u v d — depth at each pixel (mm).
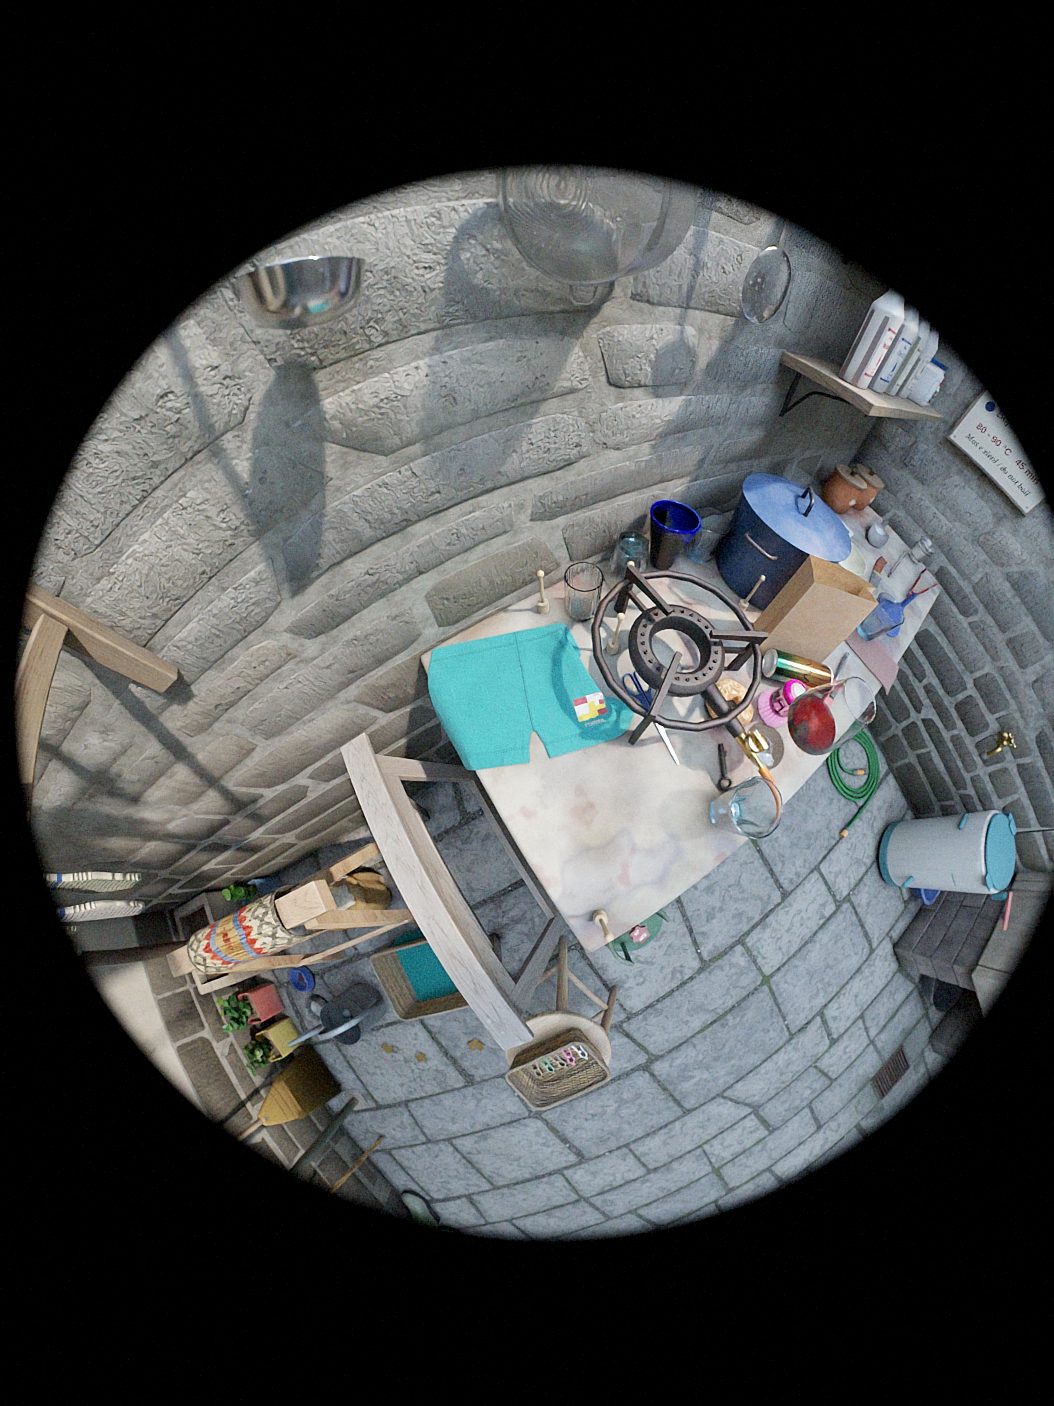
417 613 514
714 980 990
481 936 572
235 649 332
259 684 406
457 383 239
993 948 438
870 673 567
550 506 467
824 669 512
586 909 452
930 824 852
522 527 479
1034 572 351
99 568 134
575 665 568
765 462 605
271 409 163
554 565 601
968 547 538
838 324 259
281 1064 728
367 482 287
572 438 369
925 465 540
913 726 1036
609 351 265
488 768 531
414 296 144
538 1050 575
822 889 1077
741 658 526
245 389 134
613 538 616
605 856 480
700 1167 589
